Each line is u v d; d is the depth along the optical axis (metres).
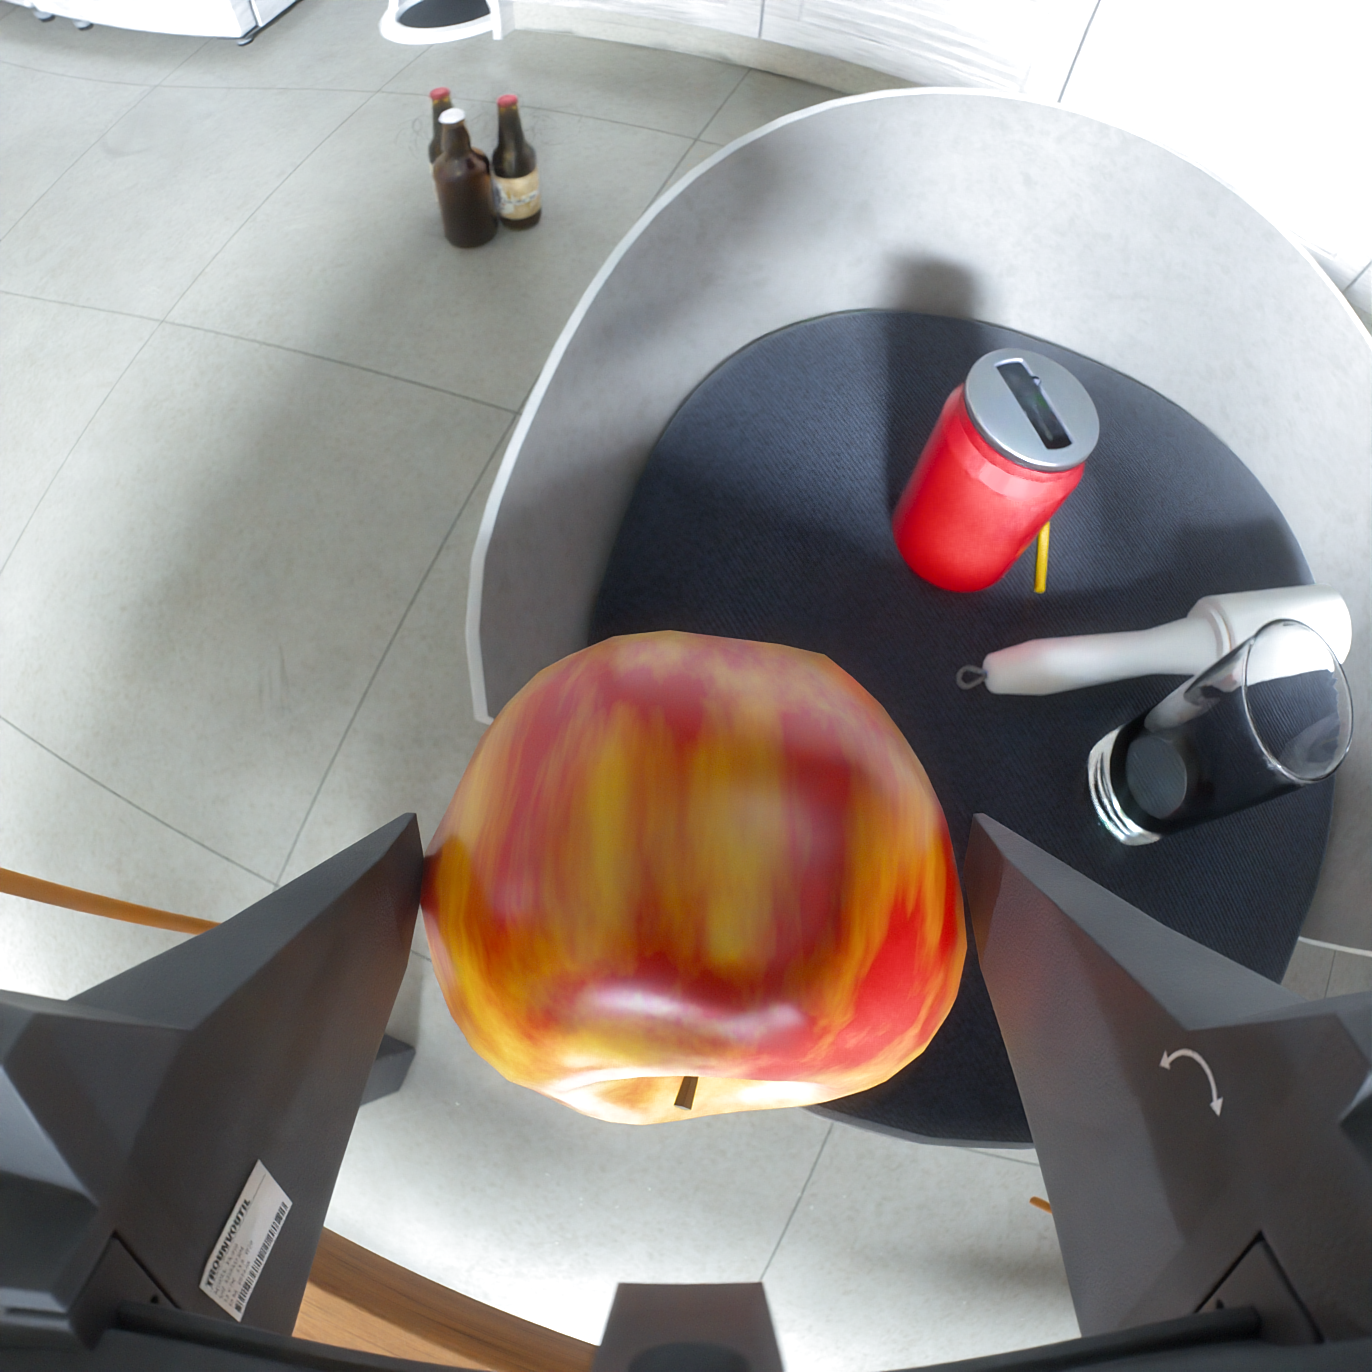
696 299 0.460
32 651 0.936
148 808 0.885
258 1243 0.074
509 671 0.385
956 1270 0.760
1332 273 1.087
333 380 1.064
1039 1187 0.790
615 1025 0.100
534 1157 0.795
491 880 0.105
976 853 0.120
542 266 1.132
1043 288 0.488
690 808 0.102
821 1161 0.802
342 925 0.099
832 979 0.099
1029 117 0.400
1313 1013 0.052
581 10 1.282
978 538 0.382
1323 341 0.410
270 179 1.204
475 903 0.105
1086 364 0.502
